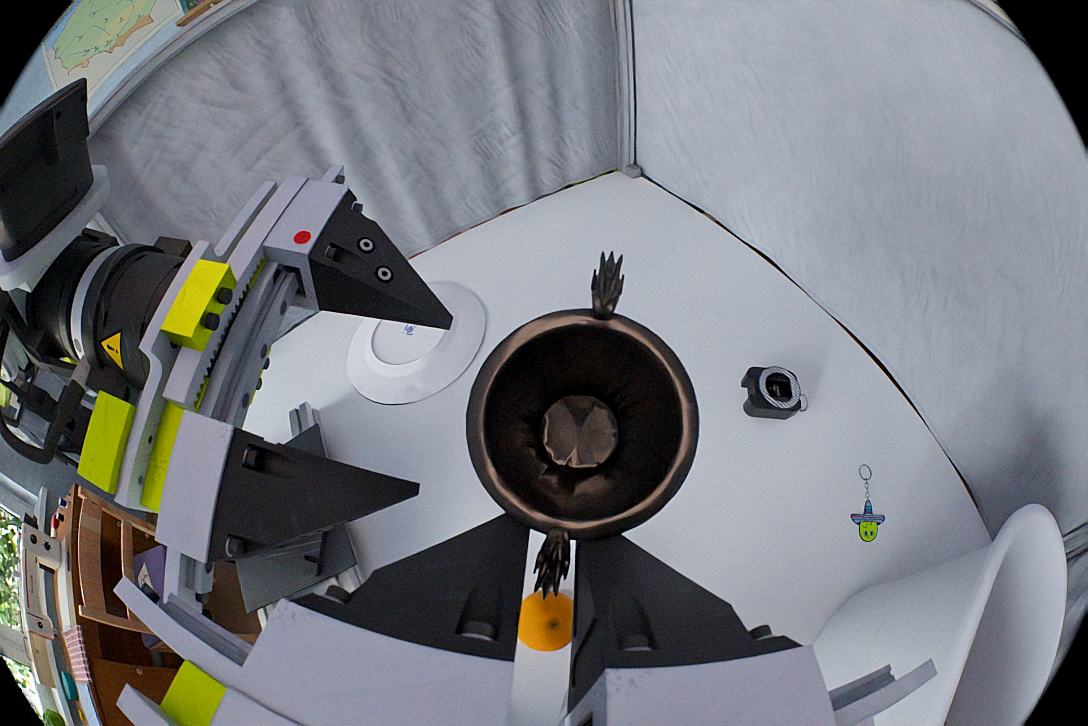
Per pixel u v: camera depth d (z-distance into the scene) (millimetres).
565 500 117
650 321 557
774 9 250
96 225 247
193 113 284
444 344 571
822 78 280
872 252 375
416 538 434
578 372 157
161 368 76
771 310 536
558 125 662
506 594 66
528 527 94
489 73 510
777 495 390
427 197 650
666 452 101
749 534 374
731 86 430
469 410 102
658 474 97
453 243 736
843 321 495
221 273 86
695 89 494
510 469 111
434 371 554
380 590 59
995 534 218
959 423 301
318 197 123
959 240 222
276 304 116
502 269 667
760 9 269
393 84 447
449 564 73
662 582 73
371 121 481
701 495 411
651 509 91
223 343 101
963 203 189
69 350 63
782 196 491
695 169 637
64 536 435
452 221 728
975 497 276
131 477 62
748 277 579
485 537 88
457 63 468
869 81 216
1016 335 167
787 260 556
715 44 387
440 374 552
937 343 320
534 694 316
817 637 282
